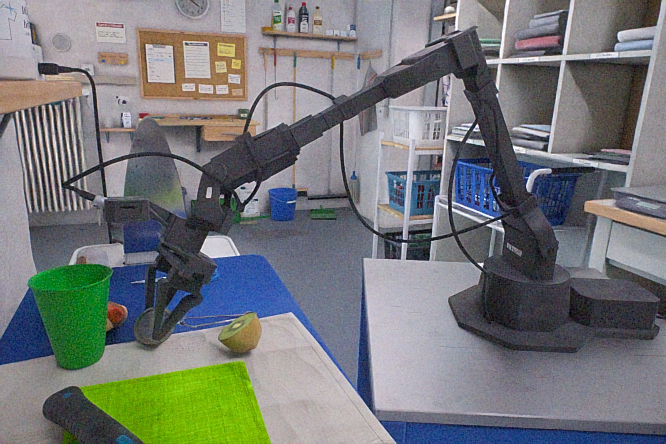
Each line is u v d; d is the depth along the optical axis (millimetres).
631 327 695
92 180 4019
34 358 564
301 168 4669
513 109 2238
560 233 2394
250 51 4210
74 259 949
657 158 1621
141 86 3948
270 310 705
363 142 4514
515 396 546
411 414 518
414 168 4197
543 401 539
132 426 456
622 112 2002
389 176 2872
